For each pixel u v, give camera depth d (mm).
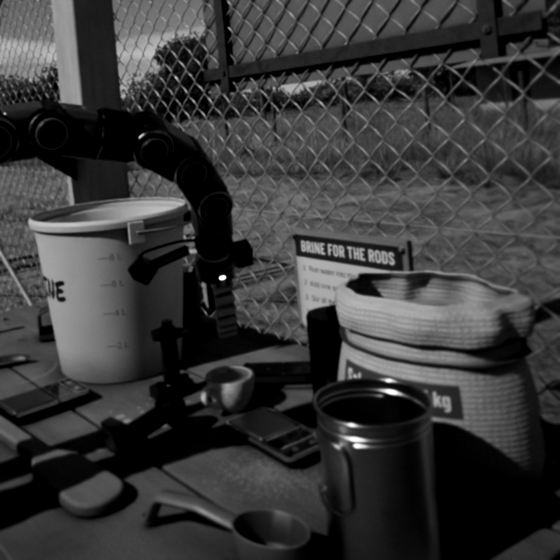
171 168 741
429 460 564
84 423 935
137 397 1006
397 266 974
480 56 1214
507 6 1170
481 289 774
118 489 730
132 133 712
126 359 1061
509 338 681
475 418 664
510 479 660
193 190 758
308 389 978
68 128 688
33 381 1111
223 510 639
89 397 1022
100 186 2164
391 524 550
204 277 828
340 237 1058
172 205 1239
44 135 679
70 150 698
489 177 1214
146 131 715
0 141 666
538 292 3652
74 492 731
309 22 1544
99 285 1048
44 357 1219
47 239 1080
